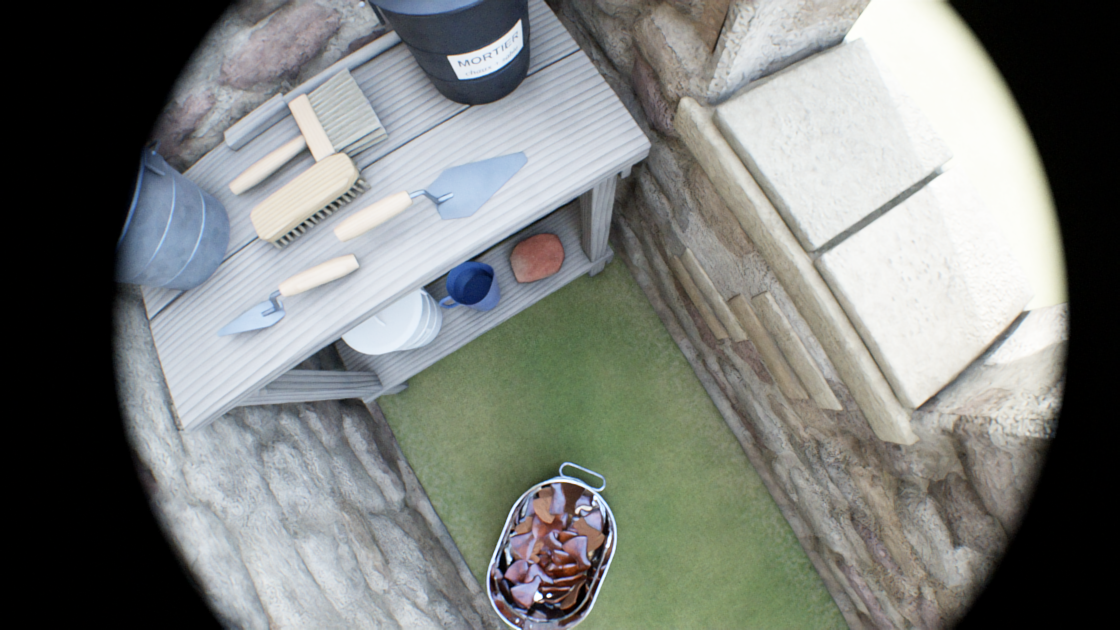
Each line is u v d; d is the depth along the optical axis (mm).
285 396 733
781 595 1183
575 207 1167
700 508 1224
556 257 1096
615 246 1318
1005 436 333
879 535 736
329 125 573
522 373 1274
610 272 1319
